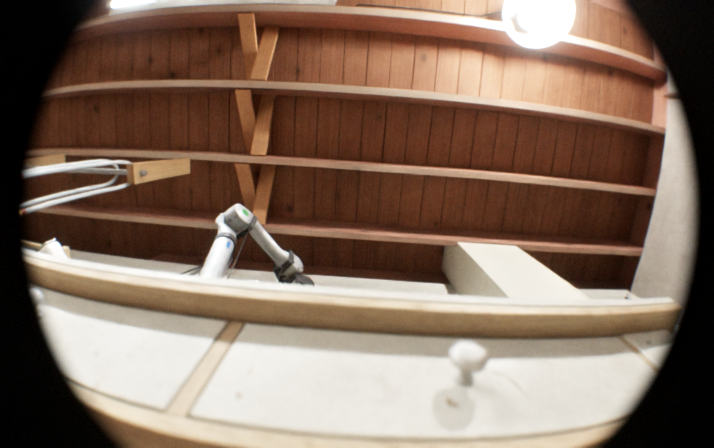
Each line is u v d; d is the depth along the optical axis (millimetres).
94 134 1832
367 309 312
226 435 184
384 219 1941
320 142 1835
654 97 1711
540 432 195
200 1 1280
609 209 1904
